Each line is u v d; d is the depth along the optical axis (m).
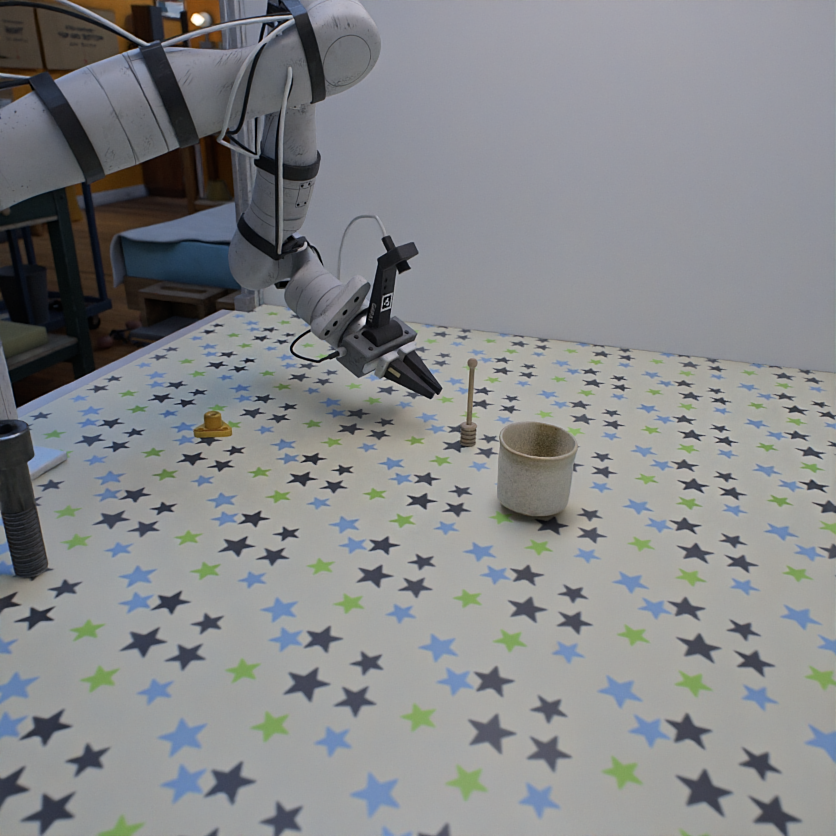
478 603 0.640
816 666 0.584
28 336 2.831
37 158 0.678
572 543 0.727
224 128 0.740
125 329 3.646
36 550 0.652
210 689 0.543
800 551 0.727
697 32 1.067
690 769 0.493
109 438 0.905
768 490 0.835
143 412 0.976
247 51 0.711
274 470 0.844
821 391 1.112
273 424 0.954
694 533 0.750
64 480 0.811
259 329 1.306
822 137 1.070
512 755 0.498
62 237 2.836
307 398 1.034
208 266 2.259
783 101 1.068
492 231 1.260
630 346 1.265
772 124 1.082
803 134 1.076
